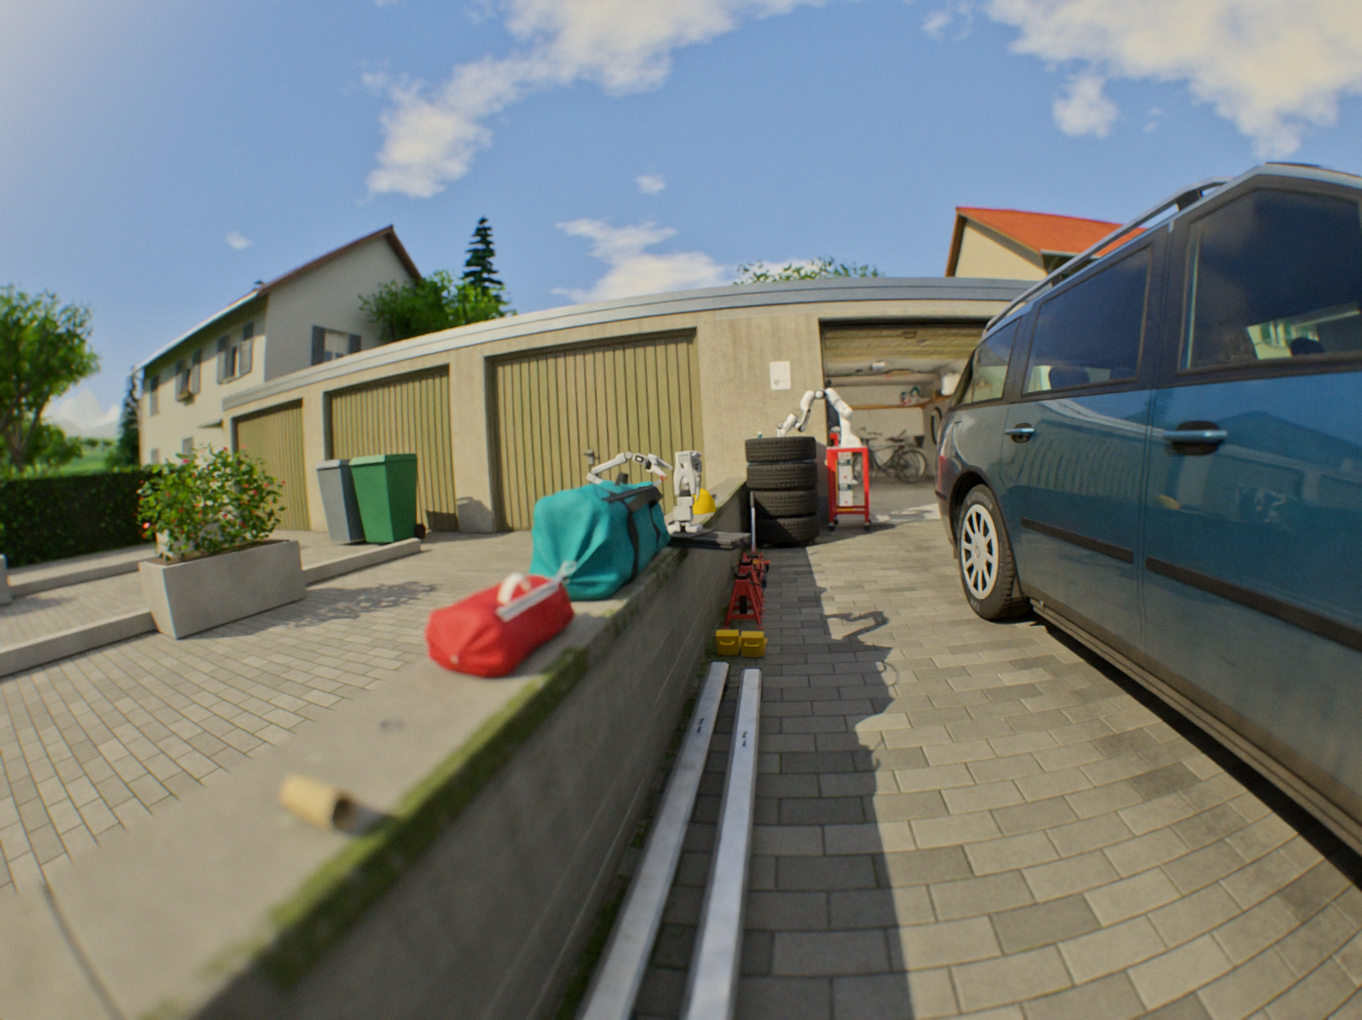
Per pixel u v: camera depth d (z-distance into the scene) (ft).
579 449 18.751
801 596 8.769
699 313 17.063
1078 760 2.927
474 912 1.246
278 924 0.532
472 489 19.289
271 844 0.756
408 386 20.113
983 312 15.142
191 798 0.796
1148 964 0.998
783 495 12.917
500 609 2.018
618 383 18.220
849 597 8.415
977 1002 1.274
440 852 1.182
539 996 1.444
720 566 8.609
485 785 1.380
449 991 0.976
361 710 1.547
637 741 3.332
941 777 3.247
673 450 18.030
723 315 16.911
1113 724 3.210
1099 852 1.933
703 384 17.239
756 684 4.782
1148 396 2.810
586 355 18.371
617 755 2.895
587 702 2.514
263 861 0.690
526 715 1.715
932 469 32.119
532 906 1.612
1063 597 4.289
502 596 2.134
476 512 19.333
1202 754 2.297
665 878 2.262
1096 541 3.496
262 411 22.291
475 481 19.233
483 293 72.364
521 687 1.855
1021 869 2.080
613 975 1.571
